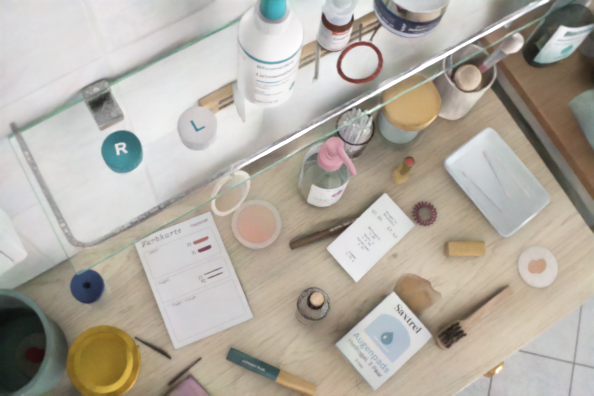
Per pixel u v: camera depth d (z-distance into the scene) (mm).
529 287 936
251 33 501
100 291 837
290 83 557
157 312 894
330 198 907
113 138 548
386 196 949
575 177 1004
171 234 921
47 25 472
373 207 945
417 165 978
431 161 981
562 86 1009
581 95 954
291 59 516
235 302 901
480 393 1675
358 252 929
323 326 903
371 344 883
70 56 521
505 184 974
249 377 878
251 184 953
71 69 537
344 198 956
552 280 938
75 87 563
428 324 912
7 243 633
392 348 883
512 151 977
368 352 880
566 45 950
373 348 882
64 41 500
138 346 795
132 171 557
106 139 547
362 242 933
